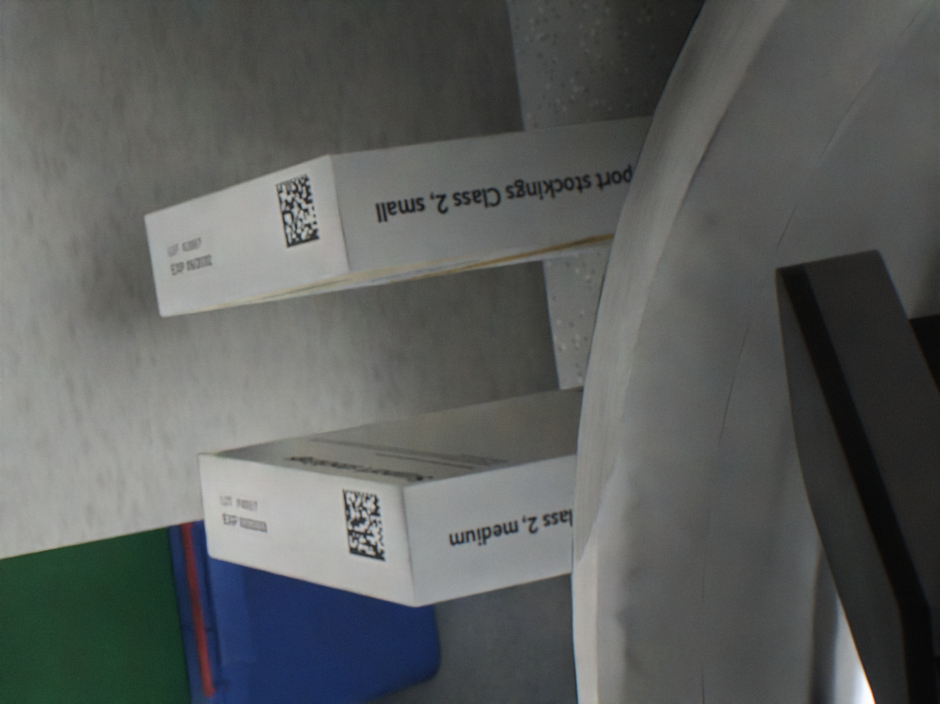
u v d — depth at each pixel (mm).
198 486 744
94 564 2286
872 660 146
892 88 203
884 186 207
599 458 243
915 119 202
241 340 752
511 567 513
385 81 778
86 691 2274
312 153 765
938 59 198
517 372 795
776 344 221
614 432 240
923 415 140
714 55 218
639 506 239
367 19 776
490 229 525
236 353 751
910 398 141
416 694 2520
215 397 748
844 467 141
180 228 581
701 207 223
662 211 228
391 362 775
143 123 741
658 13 615
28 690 2243
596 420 243
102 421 731
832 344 147
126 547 2305
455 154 523
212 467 583
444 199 521
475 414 603
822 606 228
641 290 233
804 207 214
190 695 2337
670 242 228
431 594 505
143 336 738
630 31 627
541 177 532
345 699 2394
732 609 233
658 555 238
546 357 800
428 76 785
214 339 748
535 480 516
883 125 205
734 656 234
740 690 234
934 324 152
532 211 530
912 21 199
